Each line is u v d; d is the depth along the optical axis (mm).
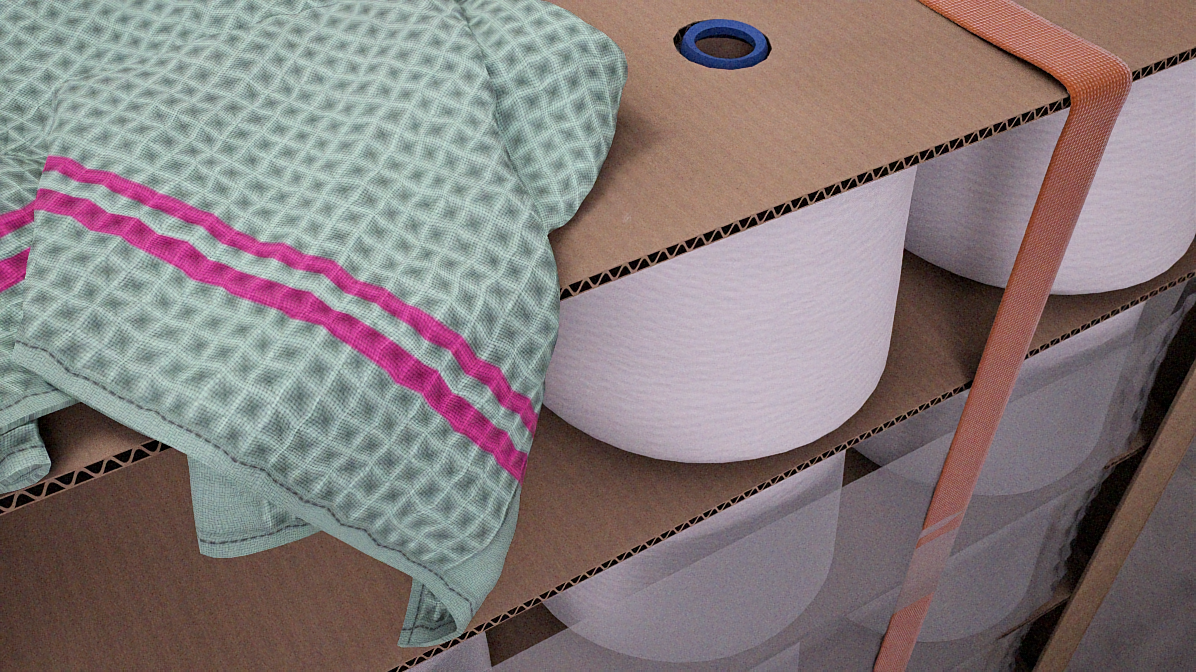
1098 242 609
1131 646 1243
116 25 456
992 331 567
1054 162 501
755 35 506
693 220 413
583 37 429
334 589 497
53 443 332
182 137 389
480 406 369
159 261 356
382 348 348
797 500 597
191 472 335
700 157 441
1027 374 683
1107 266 621
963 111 469
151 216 365
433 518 374
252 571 502
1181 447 816
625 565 611
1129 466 874
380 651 476
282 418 335
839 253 481
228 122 398
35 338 334
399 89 406
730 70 486
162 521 520
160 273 354
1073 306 641
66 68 446
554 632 677
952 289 648
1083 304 643
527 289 374
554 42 426
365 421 348
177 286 353
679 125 455
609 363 516
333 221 370
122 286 350
